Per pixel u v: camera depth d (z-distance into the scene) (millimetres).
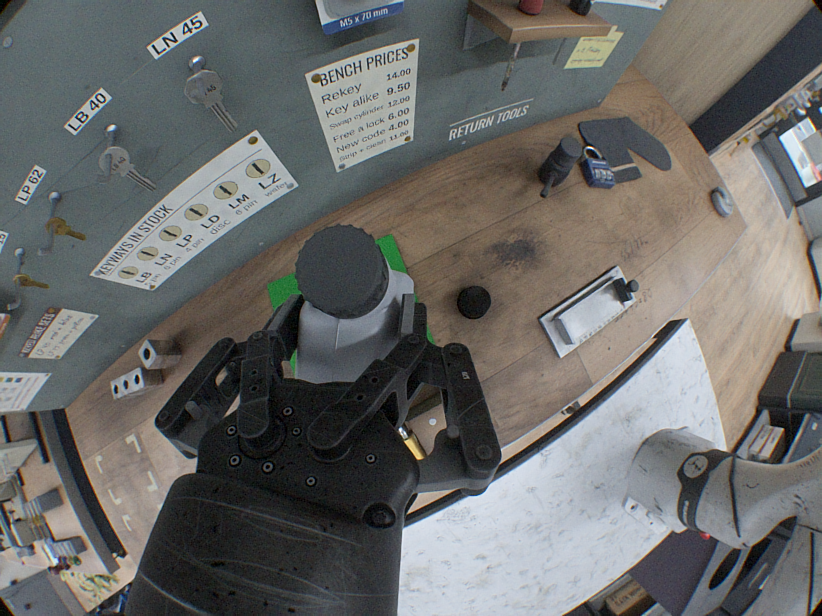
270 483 75
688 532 533
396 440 90
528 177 415
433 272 393
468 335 381
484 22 171
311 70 181
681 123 448
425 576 327
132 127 126
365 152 317
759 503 121
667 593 465
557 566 324
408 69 223
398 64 213
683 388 362
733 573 338
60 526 265
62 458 328
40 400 259
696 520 200
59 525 266
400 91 248
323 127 247
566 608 306
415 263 395
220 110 145
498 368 375
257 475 76
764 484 129
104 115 101
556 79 318
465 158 419
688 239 402
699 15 240
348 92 221
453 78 259
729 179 1391
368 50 186
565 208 407
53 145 83
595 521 335
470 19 184
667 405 359
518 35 161
